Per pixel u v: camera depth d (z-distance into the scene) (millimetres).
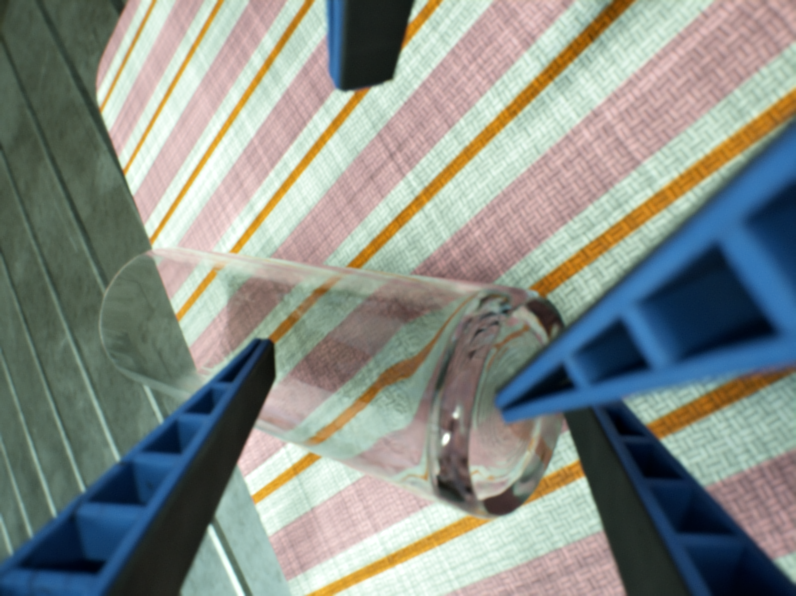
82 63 332
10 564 67
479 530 174
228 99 241
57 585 65
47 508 401
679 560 73
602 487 101
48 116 366
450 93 173
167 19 268
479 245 169
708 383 133
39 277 387
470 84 168
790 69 119
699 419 134
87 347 344
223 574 265
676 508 90
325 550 217
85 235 346
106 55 308
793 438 123
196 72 255
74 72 349
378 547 200
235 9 236
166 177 275
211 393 112
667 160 136
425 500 186
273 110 223
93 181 328
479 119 167
